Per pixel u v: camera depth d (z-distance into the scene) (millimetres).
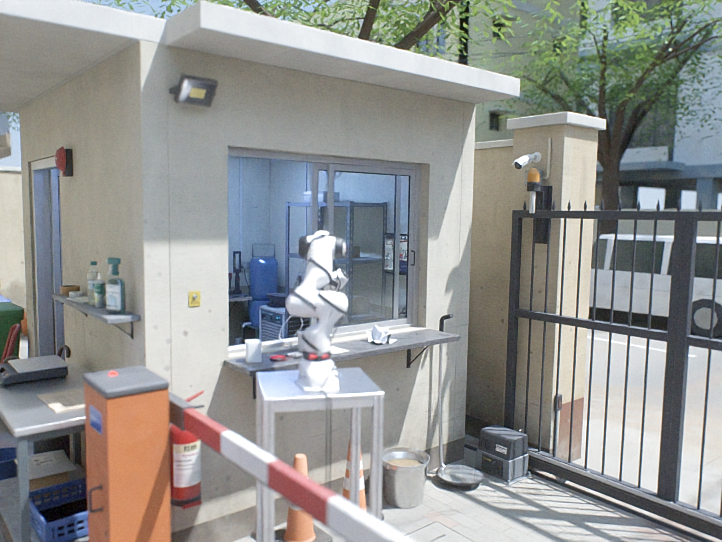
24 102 4311
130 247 2897
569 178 3978
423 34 6194
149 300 2800
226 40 2663
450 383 4165
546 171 4018
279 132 3156
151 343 2823
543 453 4039
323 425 3502
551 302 4037
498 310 4502
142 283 2796
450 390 4171
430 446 4091
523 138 4143
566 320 3833
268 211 5959
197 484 2853
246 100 3023
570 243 4049
